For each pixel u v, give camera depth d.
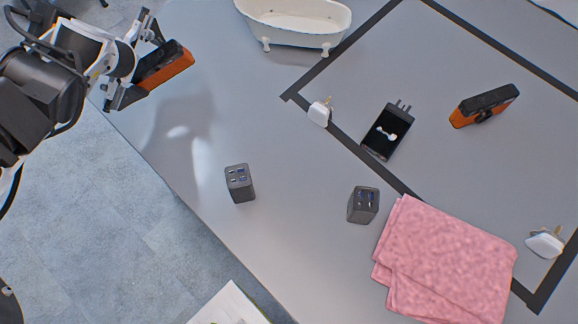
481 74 0.794
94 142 1.563
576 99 0.766
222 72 0.805
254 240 0.662
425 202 0.685
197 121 0.758
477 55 0.813
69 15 0.521
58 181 1.497
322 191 0.696
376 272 0.634
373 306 0.617
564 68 0.797
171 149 0.735
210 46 0.833
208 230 1.411
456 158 0.719
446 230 0.633
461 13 0.860
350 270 0.640
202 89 0.788
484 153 0.722
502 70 0.797
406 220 0.642
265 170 0.714
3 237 1.411
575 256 0.644
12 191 0.432
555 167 0.709
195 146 0.736
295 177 0.708
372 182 0.702
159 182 1.489
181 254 1.377
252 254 0.653
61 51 0.464
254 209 0.685
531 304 0.615
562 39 0.827
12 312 0.227
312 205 0.686
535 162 0.713
